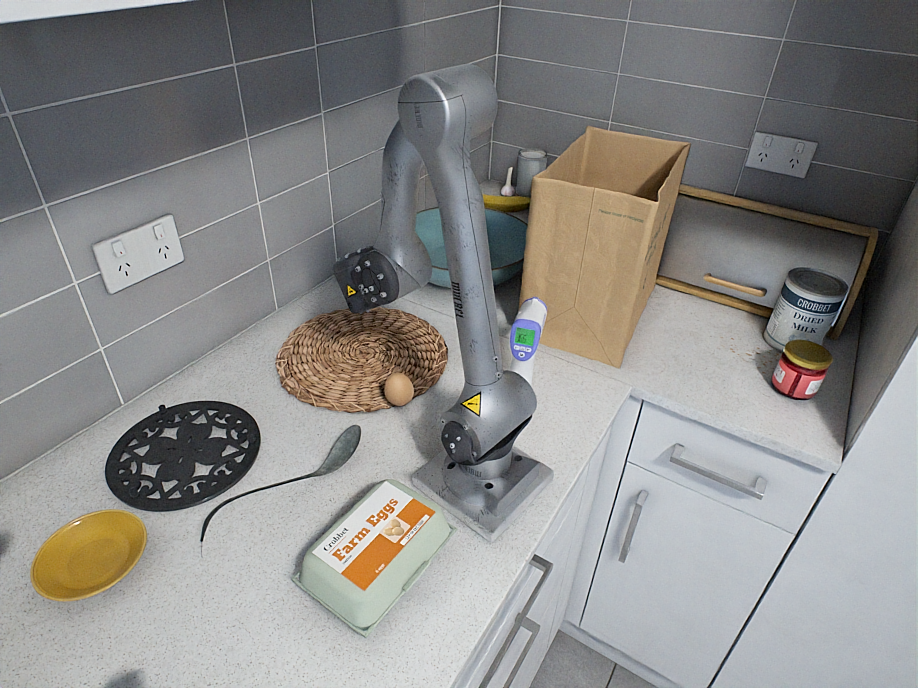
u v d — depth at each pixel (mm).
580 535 1176
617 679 1442
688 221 1180
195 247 901
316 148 1046
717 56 1210
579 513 1067
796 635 1053
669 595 1178
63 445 821
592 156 1122
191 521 729
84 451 814
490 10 1367
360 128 1125
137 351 875
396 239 678
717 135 1280
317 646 612
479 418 673
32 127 665
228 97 864
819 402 939
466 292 625
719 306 1156
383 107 1162
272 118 943
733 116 1247
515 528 734
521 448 842
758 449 914
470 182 575
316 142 1041
